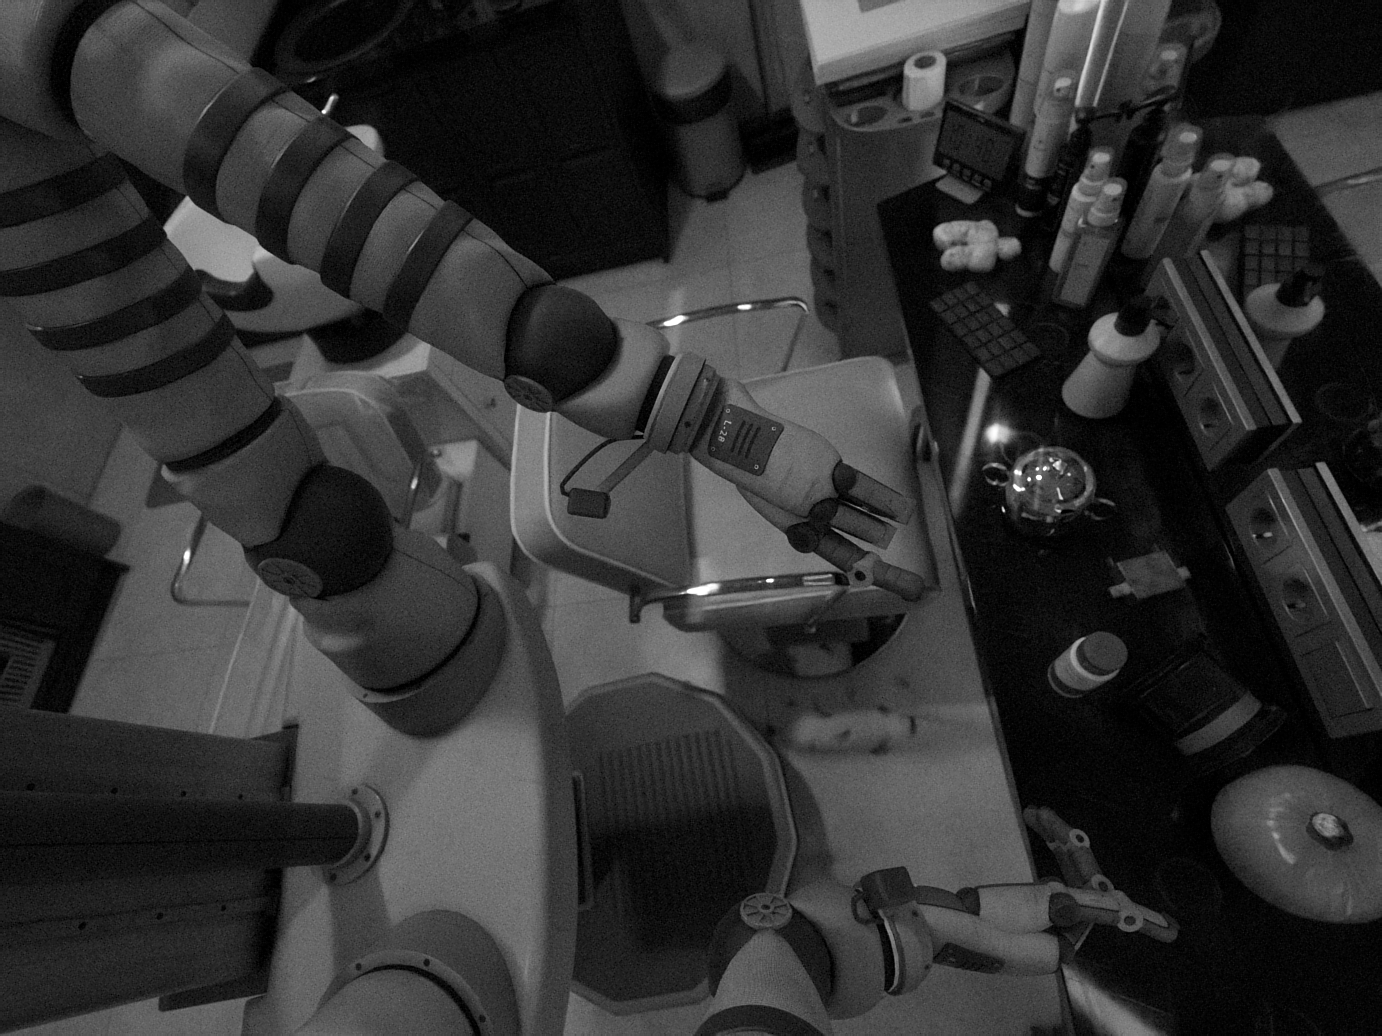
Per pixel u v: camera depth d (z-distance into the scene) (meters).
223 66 0.315
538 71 1.775
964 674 1.539
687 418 0.386
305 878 0.635
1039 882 0.433
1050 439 0.810
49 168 0.357
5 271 0.370
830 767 1.525
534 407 0.406
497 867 0.594
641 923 1.251
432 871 0.607
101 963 0.491
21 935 0.446
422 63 1.741
